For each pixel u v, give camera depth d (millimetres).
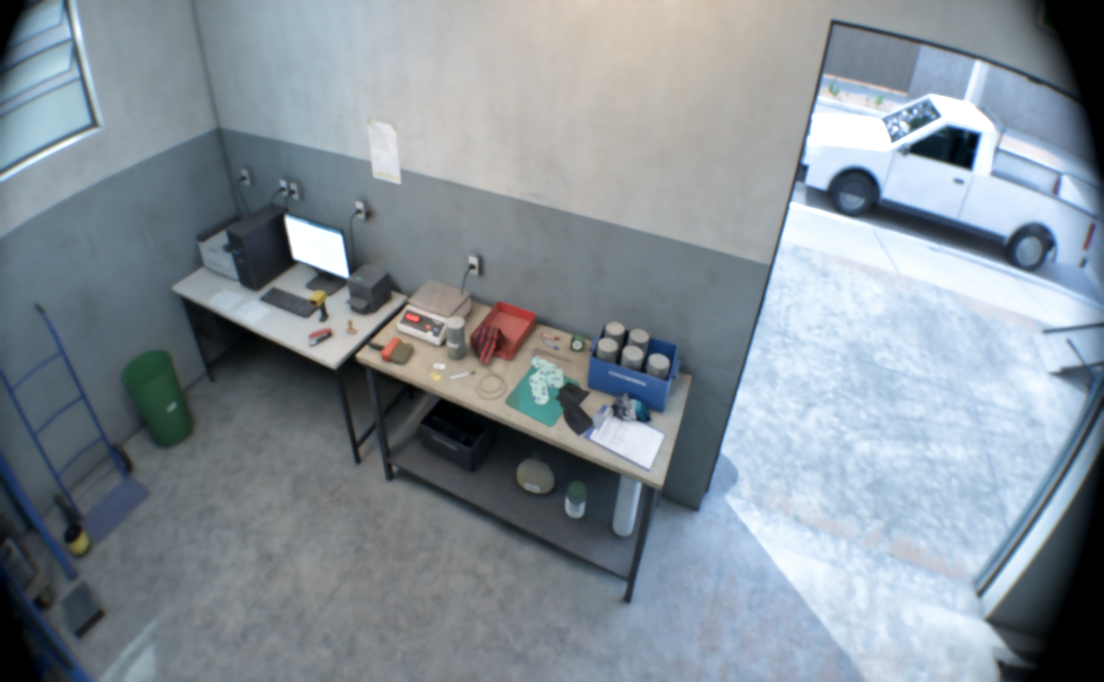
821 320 4710
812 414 3800
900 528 3056
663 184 2338
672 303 2591
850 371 4180
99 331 3034
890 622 2609
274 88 3120
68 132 2666
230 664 2366
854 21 1732
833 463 3451
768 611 2683
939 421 3758
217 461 3287
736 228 2280
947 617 2604
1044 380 4143
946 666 2401
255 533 2921
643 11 2044
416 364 2693
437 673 2422
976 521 3071
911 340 4528
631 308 2710
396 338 2772
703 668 2467
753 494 3257
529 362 2733
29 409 2672
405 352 2695
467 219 2922
